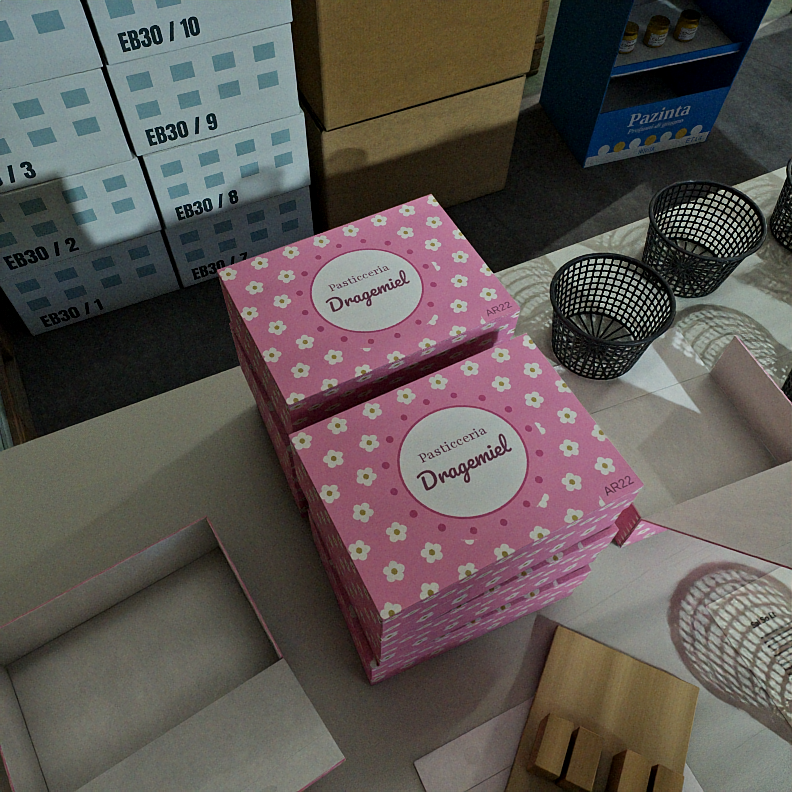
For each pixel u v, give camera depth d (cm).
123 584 71.6
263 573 76.0
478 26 183.1
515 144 247.1
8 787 65.5
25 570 75.8
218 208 193.3
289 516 79.4
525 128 251.7
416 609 51.9
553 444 57.5
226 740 54.8
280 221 206.9
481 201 232.3
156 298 208.3
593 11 214.3
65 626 71.3
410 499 54.7
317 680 70.5
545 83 251.6
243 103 173.1
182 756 55.6
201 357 197.7
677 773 62.0
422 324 63.6
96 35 152.7
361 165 201.2
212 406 86.7
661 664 72.1
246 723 55.8
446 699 69.9
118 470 82.0
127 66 155.1
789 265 100.6
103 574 68.1
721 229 98.9
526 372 61.1
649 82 261.4
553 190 235.6
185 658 71.2
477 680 70.9
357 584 54.5
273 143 185.4
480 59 191.1
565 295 91.3
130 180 175.8
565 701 68.7
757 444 85.2
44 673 70.3
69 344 199.1
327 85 176.8
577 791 63.0
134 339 200.5
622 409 87.4
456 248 68.5
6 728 63.0
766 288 98.4
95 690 69.5
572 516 54.2
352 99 183.1
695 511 69.5
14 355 194.7
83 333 201.2
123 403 189.5
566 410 59.2
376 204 215.5
